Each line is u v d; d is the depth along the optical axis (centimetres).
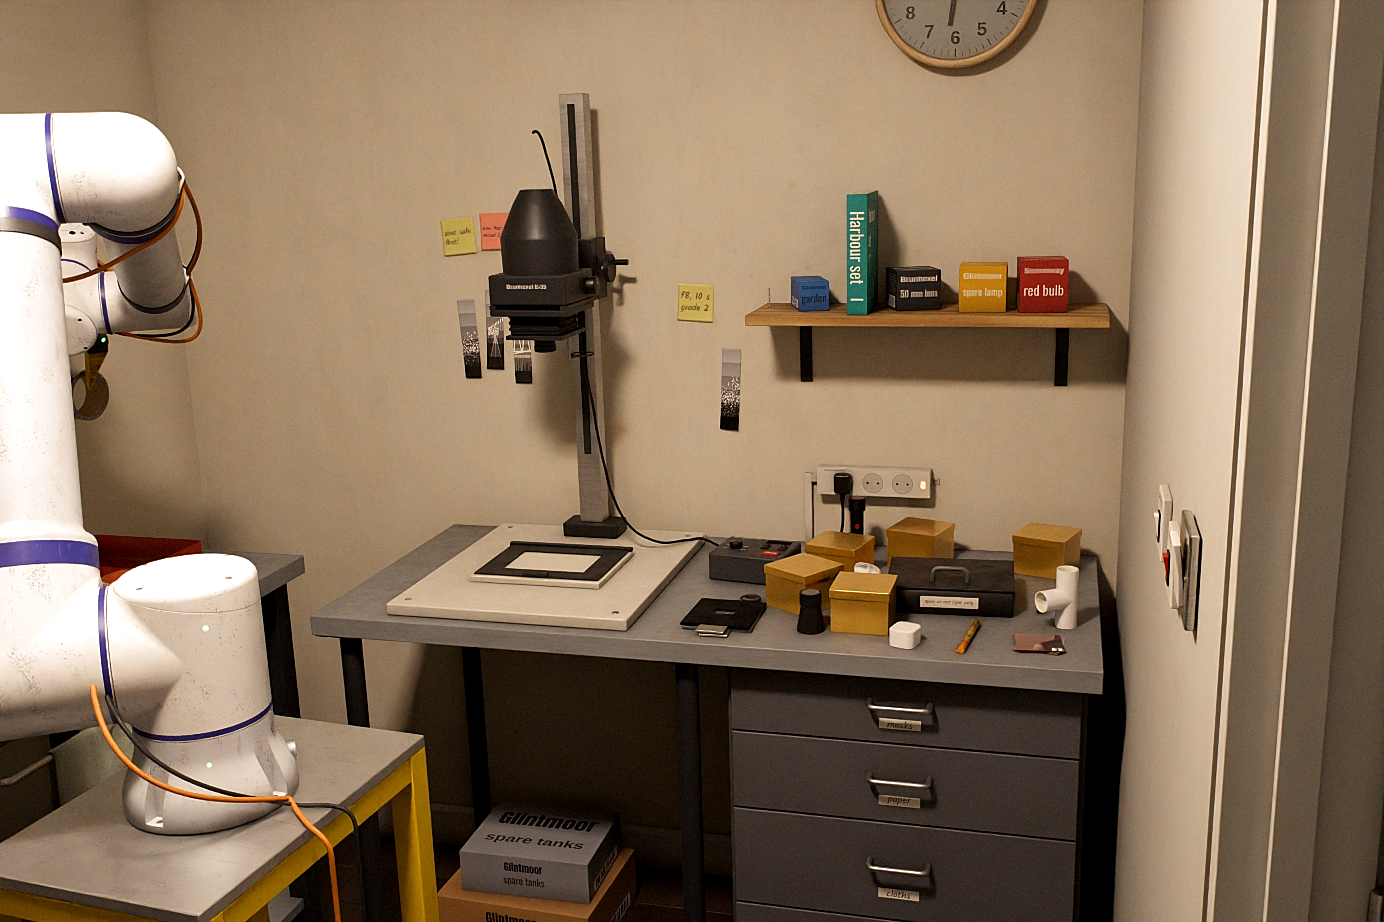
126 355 291.0
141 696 149.5
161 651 148.9
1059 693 215.4
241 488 315.2
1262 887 96.0
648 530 284.6
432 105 280.5
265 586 236.1
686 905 242.0
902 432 270.5
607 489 290.5
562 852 275.3
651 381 282.1
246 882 143.4
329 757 171.1
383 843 323.0
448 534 294.0
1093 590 245.6
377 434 302.3
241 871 144.4
